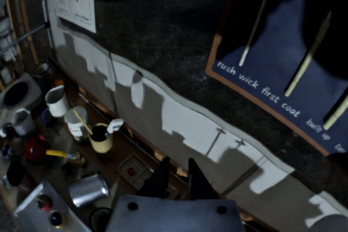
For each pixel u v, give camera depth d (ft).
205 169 2.301
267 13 0.747
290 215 1.695
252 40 0.899
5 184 1.425
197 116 1.747
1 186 1.413
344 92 0.662
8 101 1.934
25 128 1.677
